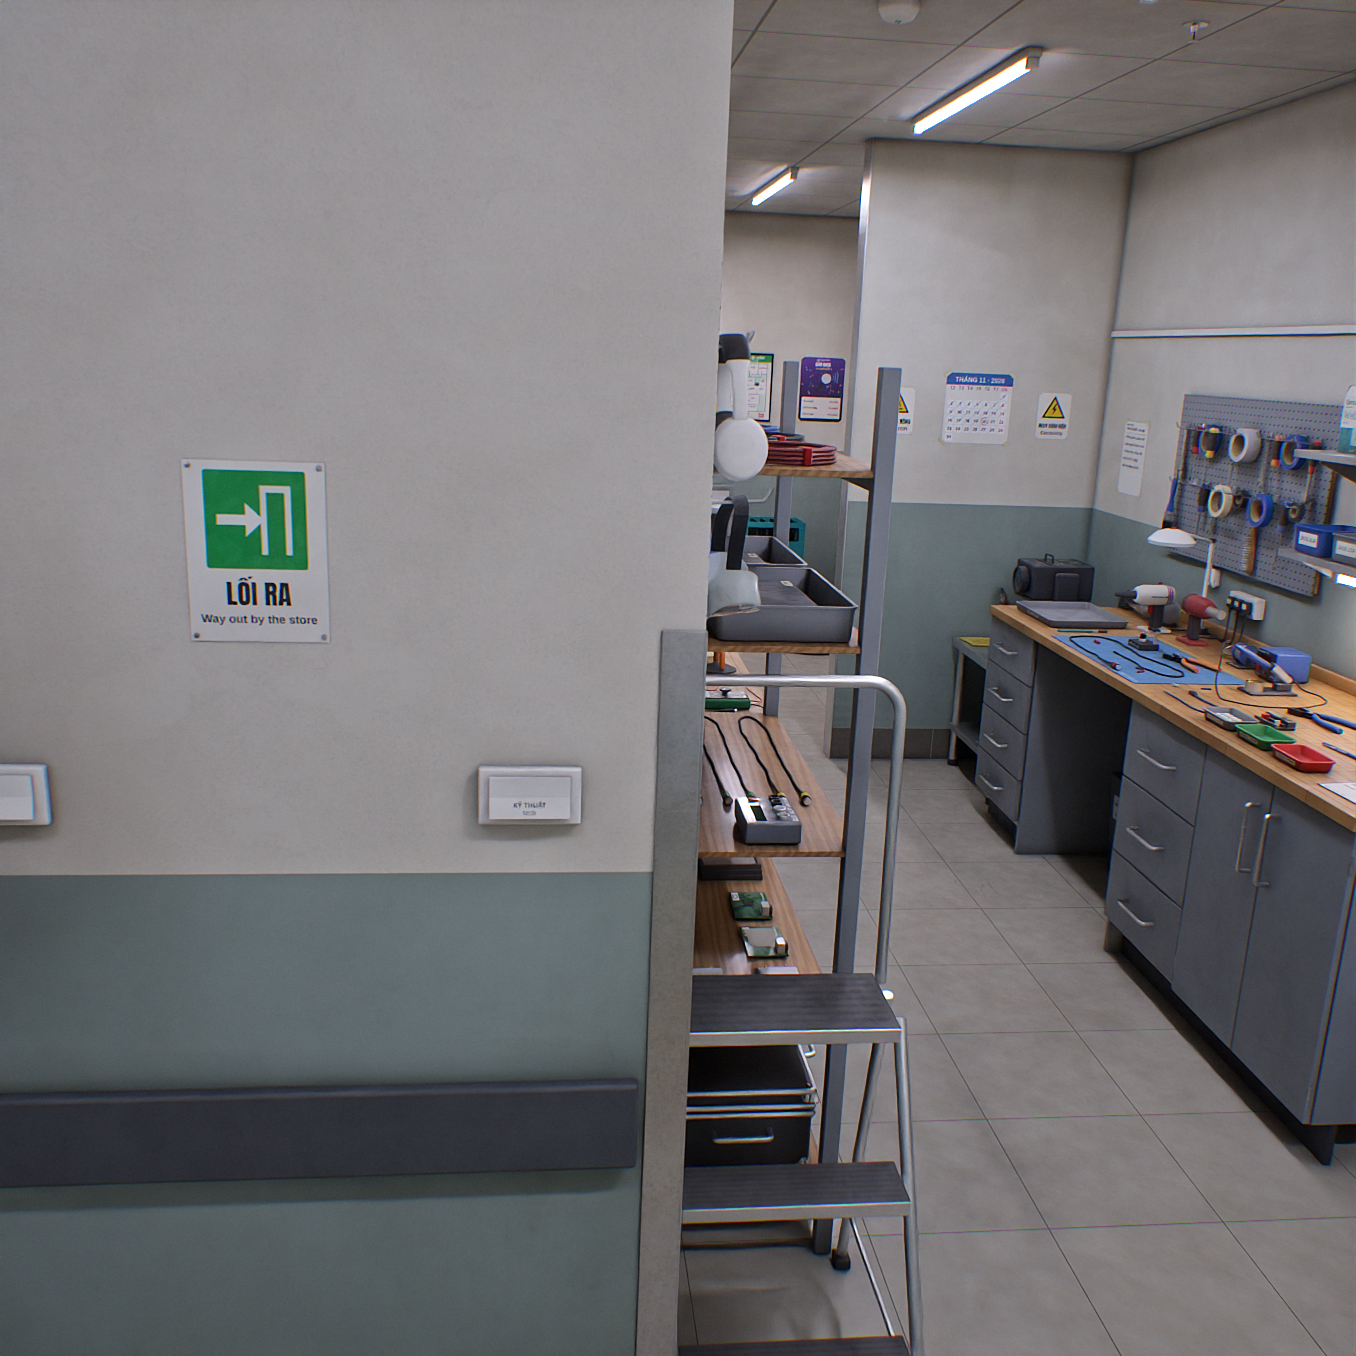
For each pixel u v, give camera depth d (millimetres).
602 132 1306
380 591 1401
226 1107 1516
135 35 1239
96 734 1408
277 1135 1533
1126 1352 2386
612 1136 1582
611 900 1525
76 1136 1505
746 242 8108
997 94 4254
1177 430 4919
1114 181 5327
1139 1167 2941
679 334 1366
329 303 1320
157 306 1303
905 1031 2166
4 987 1472
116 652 1388
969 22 3369
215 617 1389
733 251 8114
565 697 1455
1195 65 3740
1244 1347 2410
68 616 1373
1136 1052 3436
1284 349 4212
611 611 1435
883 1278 2552
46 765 1411
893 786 2214
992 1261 2613
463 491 1383
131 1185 1553
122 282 1294
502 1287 1646
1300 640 4104
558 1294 1658
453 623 1419
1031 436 5566
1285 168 4219
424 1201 1602
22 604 1364
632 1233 1647
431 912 1504
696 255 1347
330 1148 1545
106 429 1328
